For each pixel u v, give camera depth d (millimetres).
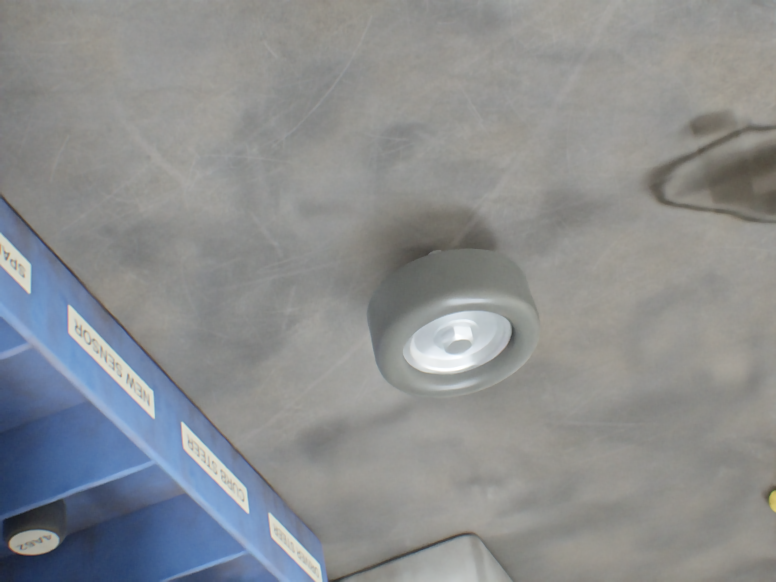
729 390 597
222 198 430
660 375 574
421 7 387
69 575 546
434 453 582
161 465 460
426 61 404
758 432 633
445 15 392
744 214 499
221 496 503
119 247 437
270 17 378
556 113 434
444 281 430
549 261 494
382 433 560
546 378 555
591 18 405
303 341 498
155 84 387
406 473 590
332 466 571
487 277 434
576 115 437
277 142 416
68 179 408
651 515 676
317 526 608
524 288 446
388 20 388
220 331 483
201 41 379
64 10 360
